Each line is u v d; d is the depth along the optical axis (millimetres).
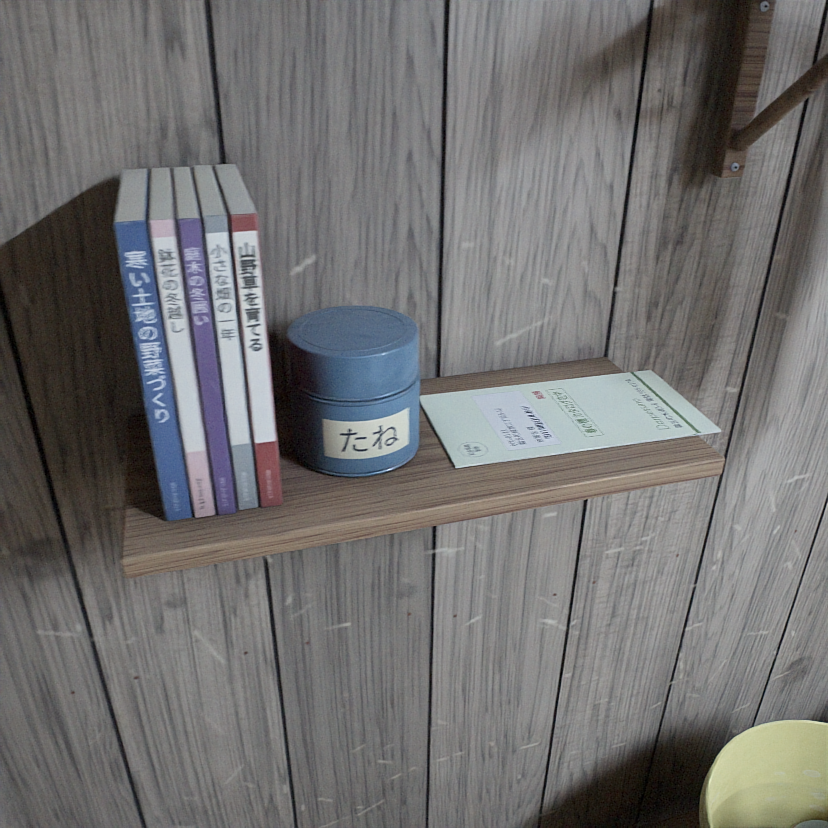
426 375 779
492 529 901
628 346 834
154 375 515
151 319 497
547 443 669
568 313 793
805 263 851
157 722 893
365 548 860
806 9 712
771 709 1267
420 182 685
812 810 1158
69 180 603
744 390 913
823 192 814
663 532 988
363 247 698
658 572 1021
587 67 679
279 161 642
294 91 620
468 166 691
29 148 585
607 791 1239
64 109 579
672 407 728
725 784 1106
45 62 561
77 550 758
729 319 857
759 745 1111
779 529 1053
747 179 780
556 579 971
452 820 1153
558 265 764
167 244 477
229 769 964
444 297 745
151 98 593
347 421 597
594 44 671
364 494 604
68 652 812
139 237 471
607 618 1035
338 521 574
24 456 698
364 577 880
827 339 914
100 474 728
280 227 668
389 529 587
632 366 849
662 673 1130
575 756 1166
